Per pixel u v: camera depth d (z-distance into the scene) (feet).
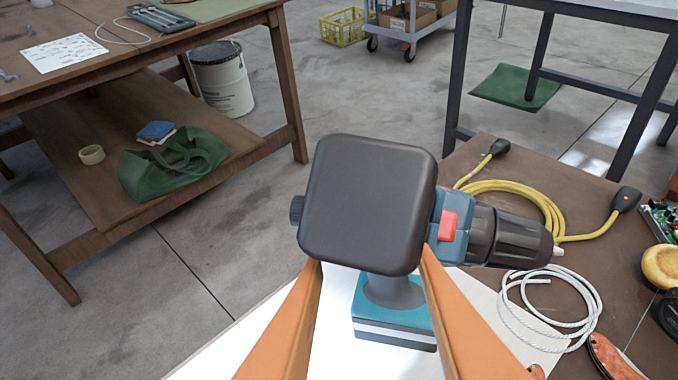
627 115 7.642
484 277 2.093
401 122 8.112
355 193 0.452
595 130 7.370
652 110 4.331
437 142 7.498
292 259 5.684
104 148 6.641
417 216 0.438
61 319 5.253
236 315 5.079
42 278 5.805
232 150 6.288
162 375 4.573
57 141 6.935
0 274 5.931
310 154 7.546
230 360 1.862
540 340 1.812
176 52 4.950
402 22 9.811
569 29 10.871
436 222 0.718
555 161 2.743
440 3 10.310
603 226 2.236
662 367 1.690
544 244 0.854
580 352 1.764
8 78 4.075
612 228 2.267
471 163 2.801
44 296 5.558
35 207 7.038
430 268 0.463
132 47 4.518
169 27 4.752
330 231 0.453
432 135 7.681
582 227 2.290
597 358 1.688
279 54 6.061
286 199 6.650
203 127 6.885
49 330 5.143
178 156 6.061
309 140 7.901
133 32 4.905
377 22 10.732
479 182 2.608
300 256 5.713
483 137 3.019
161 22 5.039
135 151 5.927
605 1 4.106
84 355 4.841
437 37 11.216
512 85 8.820
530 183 2.599
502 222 0.868
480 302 1.979
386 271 0.438
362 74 9.878
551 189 2.542
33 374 4.714
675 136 7.046
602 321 1.862
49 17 5.693
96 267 5.877
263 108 9.013
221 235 6.153
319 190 0.460
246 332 1.962
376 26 10.160
